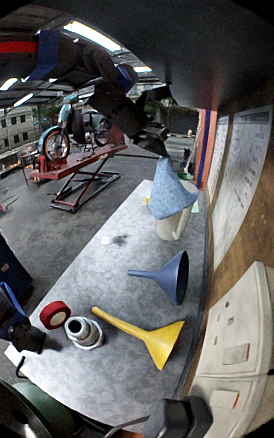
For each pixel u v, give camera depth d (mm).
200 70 120
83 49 91
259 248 119
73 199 2500
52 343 196
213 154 533
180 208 309
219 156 408
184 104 453
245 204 179
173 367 170
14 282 876
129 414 91
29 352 166
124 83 181
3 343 622
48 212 2184
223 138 357
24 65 60
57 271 1331
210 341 88
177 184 301
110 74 141
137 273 321
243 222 178
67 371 155
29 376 121
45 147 1575
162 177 322
